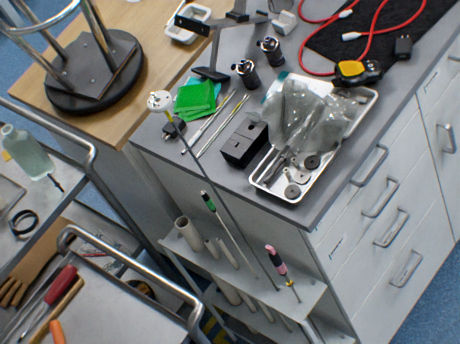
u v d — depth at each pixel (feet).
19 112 7.733
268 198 6.439
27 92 8.083
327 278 6.969
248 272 7.221
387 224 7.387
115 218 10.628
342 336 7.723
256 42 7.371
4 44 13.183
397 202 7.378
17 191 7.500
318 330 7.315
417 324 8.666
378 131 6.464
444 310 8.658
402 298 8.186
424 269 8.325
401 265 7.900
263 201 6.438
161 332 6.208
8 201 7.468
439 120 7.408
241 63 6.907
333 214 6.640
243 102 7.028
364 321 7.746
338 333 7.762
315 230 6.525
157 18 8.088
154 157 7.263
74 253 6.813
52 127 7.487
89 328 6.419
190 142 6.942
